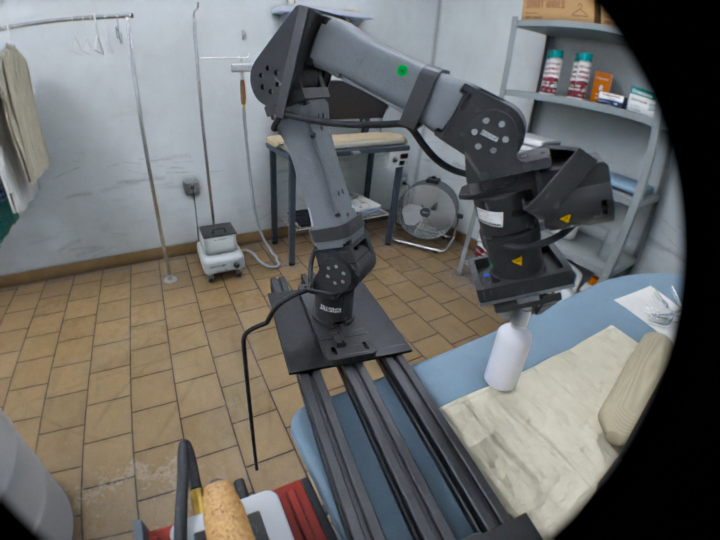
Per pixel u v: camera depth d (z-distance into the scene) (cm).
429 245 284.0
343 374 48.1
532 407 43.1
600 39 148.3
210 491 24.3
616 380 42.2
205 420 139.9
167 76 207.6
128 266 250.0
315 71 41.8
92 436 129.7
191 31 201.0
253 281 234.0
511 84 216.2
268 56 38.4
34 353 168.6
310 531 32.2
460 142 31.9
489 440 39.3
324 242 46.0
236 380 159.4
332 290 47.7
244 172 256.3
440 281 235.6
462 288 227.9
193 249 267.1
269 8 211.7
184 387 154.9
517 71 209.7
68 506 97.6
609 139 166.5
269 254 268.1
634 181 148.2
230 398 150.3
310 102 40.4
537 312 40.3
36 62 175.0
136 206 236.3
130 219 238.6
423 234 287.2
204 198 253.3
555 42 180.9
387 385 47.8
